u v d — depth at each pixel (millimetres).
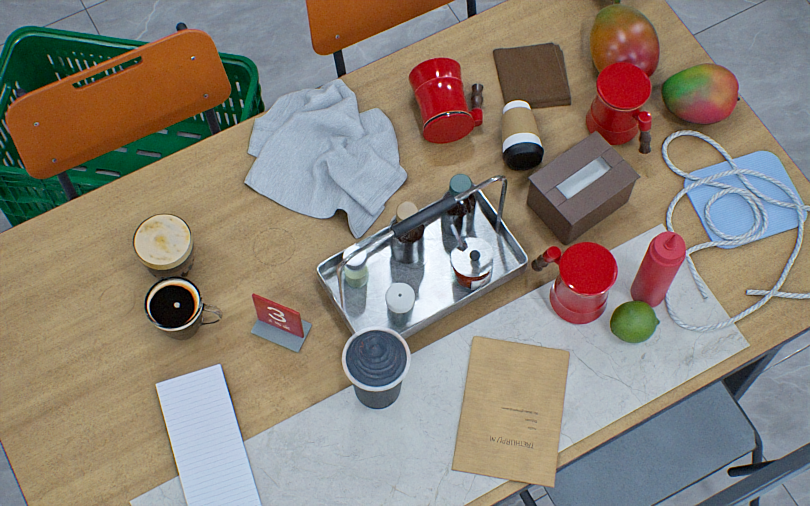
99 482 1711
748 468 2016
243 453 1719
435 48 2032
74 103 1962
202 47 2004
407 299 1749
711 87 1901
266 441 1736
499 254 1863
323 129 1944
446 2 2206
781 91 2887
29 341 1802
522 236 1881
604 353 1796
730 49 2938
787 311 1829
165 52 1975
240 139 1953
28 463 1722
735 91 1915
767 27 2967
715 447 2050
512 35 2044
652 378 1780
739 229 1884
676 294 1838
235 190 1913
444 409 1758
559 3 2073
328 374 1782
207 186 1916
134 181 1919
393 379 1621
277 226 1886
